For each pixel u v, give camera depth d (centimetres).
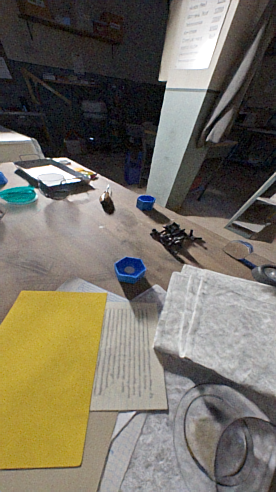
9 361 18.8
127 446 14.8
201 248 37.1
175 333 21.8
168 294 26.2
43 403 16.3
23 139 113.1
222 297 26.0
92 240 36.5
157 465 14.2
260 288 27.5
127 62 322.7
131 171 234.5
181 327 22.3
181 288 27.6
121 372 18.7
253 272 29.0
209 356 19.2
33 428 15.1
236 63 87.5
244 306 25.1
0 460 13.7
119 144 452.2
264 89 304.4
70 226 39.9
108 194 51.2
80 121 356.3
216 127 109.9
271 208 195.1
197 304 24.6
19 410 15.9
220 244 38.7
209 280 28.4
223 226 183.3
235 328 22.4
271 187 153.5
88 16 238.7
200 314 23.4
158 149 143.4
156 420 16.2
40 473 13.4
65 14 239.3
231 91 93.5
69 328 21.9
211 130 112.7
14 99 276.4
